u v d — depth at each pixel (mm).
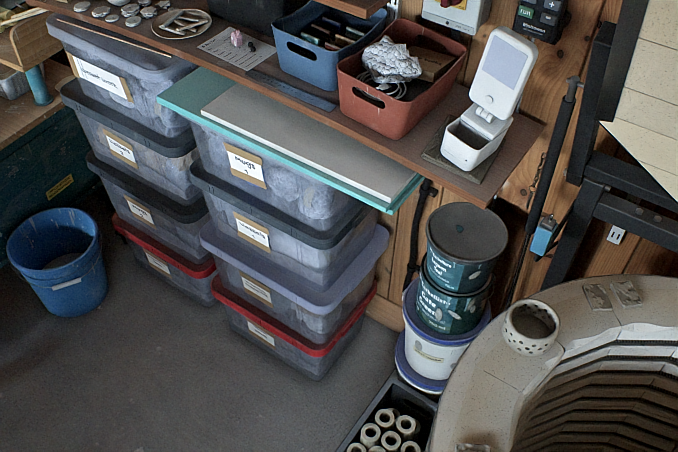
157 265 2142
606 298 1125
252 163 1425
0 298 2158
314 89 1313
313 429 1861
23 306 2138
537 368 1034
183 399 1919
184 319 2114
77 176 2187
